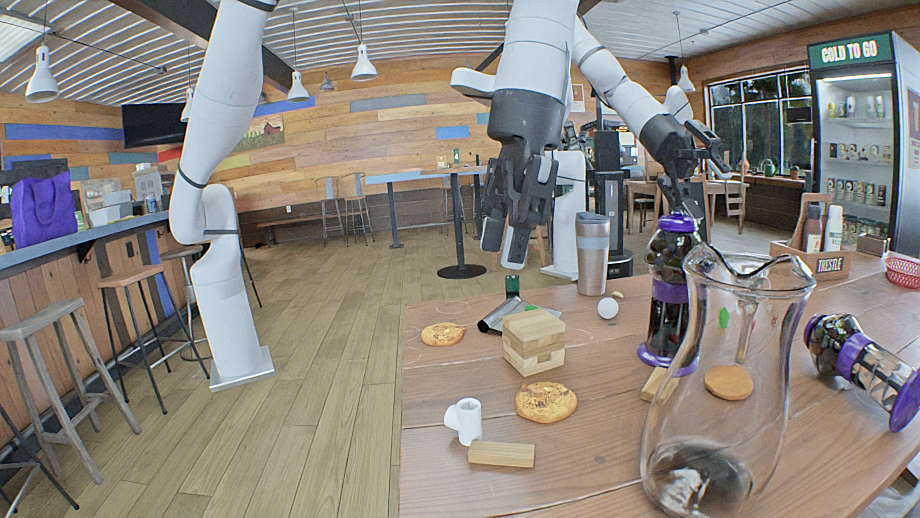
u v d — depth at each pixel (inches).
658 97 265.67
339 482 49.42
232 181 254.71
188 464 50.68
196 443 56.32
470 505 13.19
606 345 24.58
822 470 9.89
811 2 99.65
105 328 75.44
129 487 42.86
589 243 32.41
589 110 264.98
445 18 179.71
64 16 72.15
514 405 19.47
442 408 19.84
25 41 69.16
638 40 209.65
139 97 188.39
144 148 223.09
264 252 241.22
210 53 14.30
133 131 183.94
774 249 33.81
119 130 192.32
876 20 80.72
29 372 47.62
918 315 17.34
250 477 49.42
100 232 67.15
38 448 44.86
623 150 117.05
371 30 186.10
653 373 19.40
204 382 78.00
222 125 16.59
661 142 20.03
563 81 12.65
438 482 14.57
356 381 77.86
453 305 34.99
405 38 206.60
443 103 255.75
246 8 12.94
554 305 32.66
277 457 54.44
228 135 17.25
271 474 50.46
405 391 21.75
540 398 18.79
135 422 56.36
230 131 17.15
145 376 79.78
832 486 8.92
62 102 135.45
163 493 43.30
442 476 14.90
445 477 14.83
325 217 255.01
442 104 255.80
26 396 36.78
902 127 44.13
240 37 13.82
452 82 13.73
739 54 186.25
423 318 32.56
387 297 130.26
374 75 136.93
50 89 57.20
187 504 42.11
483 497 13.53
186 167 17.81
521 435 17.04
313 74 241.05
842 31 103.76
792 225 173.40
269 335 104.41
